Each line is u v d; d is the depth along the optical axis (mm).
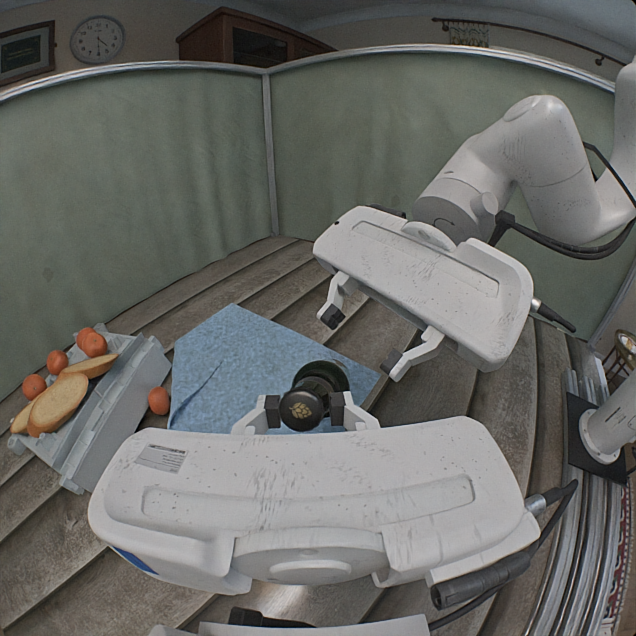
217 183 782
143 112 470
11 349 383
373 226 227
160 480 88
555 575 131
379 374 484
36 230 374
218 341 564
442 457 99
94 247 533
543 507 70
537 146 116
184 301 704
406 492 88
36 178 326
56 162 349
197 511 79
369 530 71
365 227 231
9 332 372
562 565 137
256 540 62
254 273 821
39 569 123
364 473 97
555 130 99
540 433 342
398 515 78
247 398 445
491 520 64
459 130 499
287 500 88
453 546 60
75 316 539
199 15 752
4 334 359
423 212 211
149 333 592
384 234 217
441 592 50
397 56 454
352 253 221
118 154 477
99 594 142
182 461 100
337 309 216
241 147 790
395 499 85
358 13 1031
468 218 173
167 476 91
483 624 128
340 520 78
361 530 66
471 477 86
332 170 792
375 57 487
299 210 981
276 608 185
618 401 221
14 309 373
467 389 445
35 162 305
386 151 659
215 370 494
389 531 70
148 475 89
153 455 100
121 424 341
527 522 66
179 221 725
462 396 434
